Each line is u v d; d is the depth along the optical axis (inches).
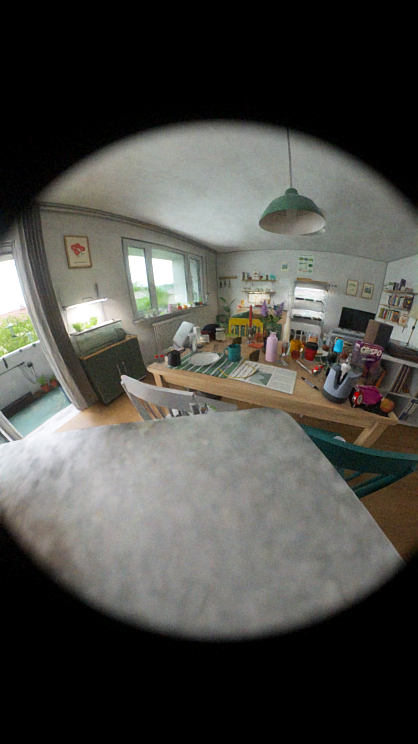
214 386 30.11
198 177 32.84
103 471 6.24
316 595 2.07
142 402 70.47
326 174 23.86
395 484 27.68
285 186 35.65
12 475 4.47
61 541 2.98
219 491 5.83
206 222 72.85
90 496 5.00
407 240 40.57
